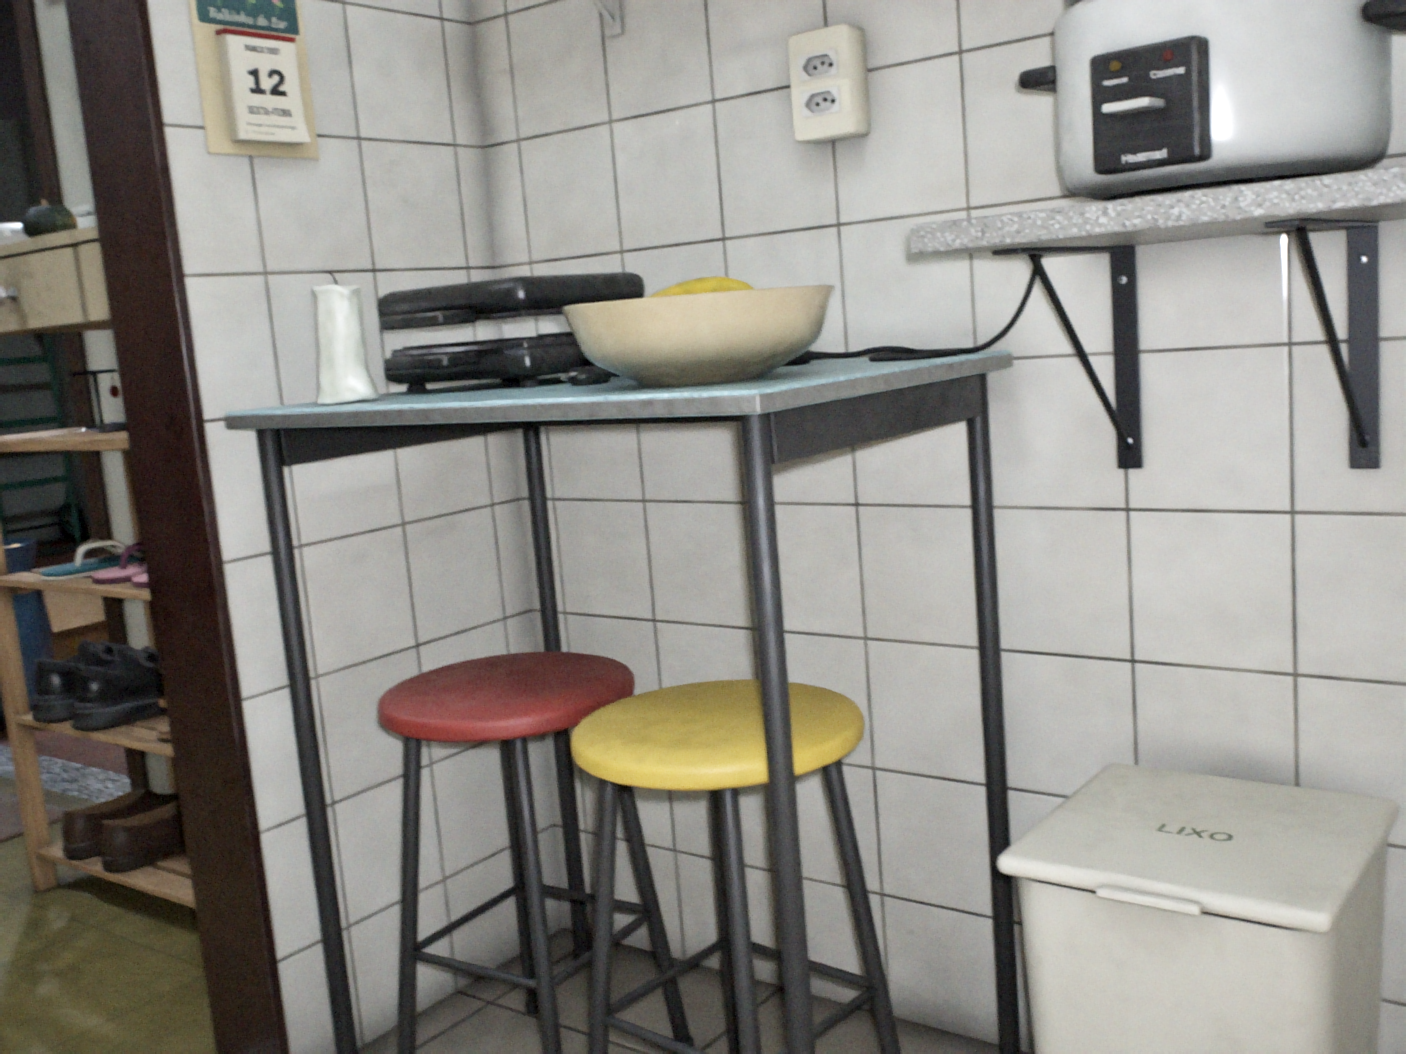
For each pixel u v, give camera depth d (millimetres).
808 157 1461
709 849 1710
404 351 1487
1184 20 935
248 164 1463
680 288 1167
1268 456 1233
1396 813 1163
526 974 1650
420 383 1503
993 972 1495
